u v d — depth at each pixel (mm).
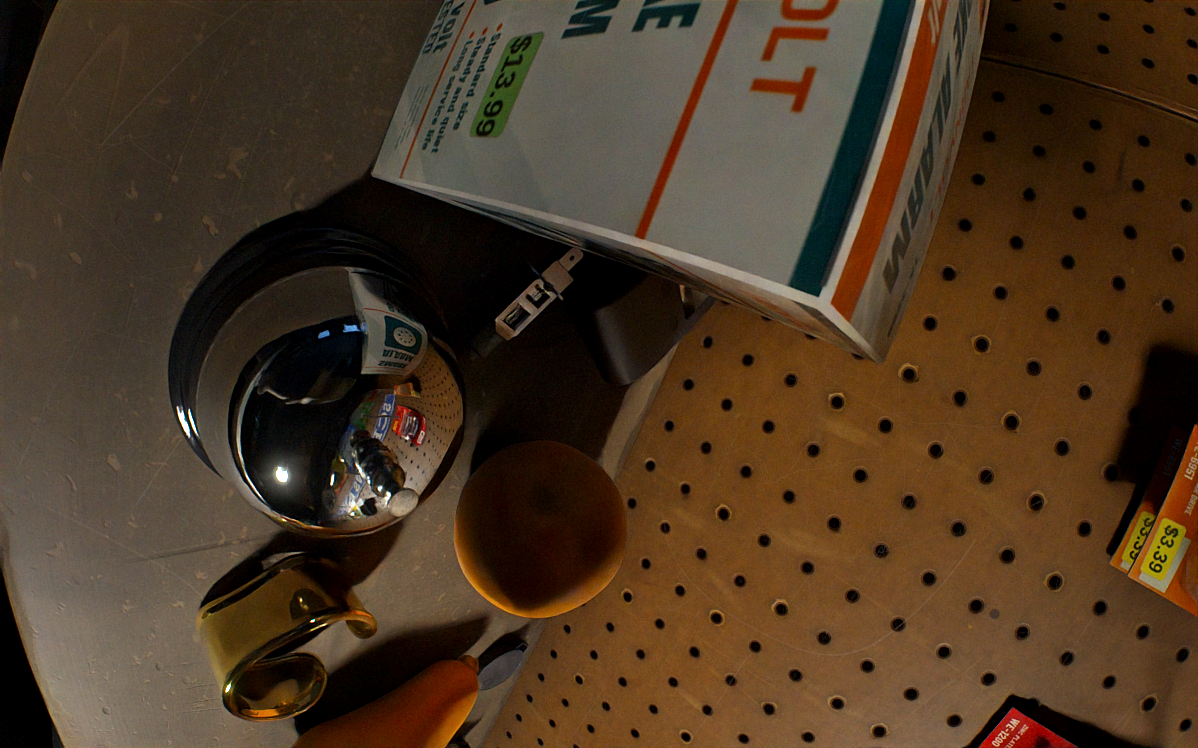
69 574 78
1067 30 136
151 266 80
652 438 262
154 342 86
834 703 177
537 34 70
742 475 227
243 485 80
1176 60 99
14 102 242
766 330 230
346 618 126
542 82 67
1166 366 112
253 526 122
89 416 77
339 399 82
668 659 234
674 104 51
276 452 77
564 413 211
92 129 58
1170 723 79
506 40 76
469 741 289
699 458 243
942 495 168
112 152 63
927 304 183
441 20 98
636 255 70
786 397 219
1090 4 125
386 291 100
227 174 85
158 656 104
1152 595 101
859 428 196
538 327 179
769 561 211
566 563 146
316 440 81
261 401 76
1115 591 113
